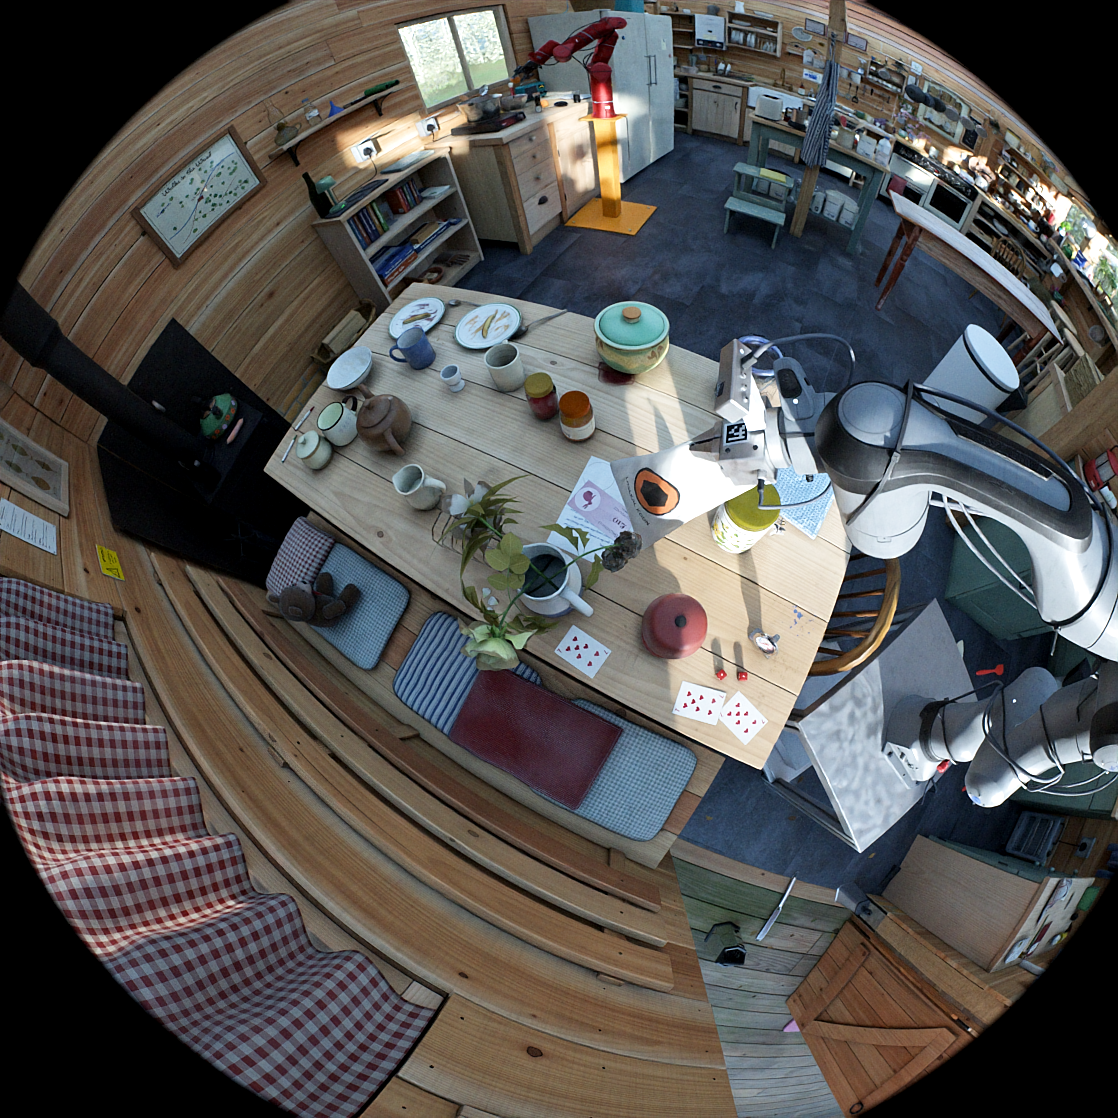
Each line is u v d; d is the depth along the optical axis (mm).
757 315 1855
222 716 508
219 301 1097
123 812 175
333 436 908
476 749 953
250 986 128
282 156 832
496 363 920
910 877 941
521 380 925
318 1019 128
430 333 1042
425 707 1022
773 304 1873
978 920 424
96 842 107
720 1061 201
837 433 250
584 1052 217
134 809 195
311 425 1007
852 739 665
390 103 1014
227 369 1325
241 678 614
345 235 1317
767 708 699
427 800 677
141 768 270
